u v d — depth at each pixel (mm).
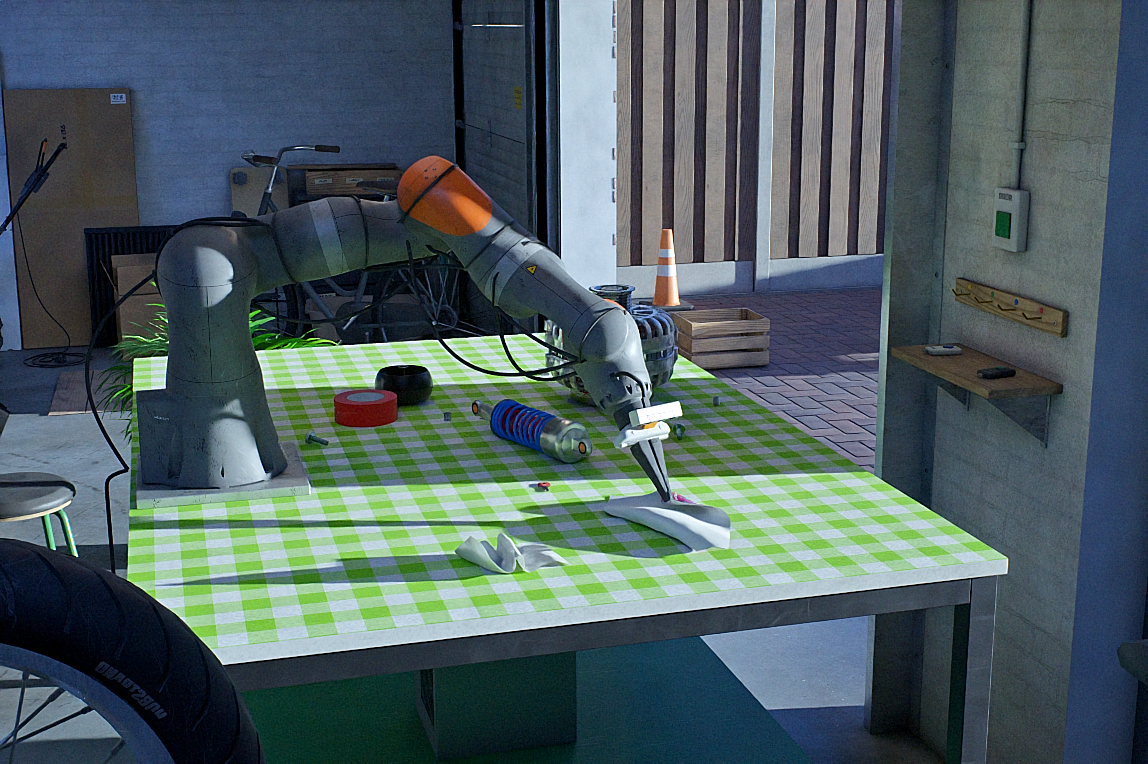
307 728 3059
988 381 2864
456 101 8177
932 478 3363
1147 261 2718
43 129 7629
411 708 3145
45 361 7437
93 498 5305
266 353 3723
